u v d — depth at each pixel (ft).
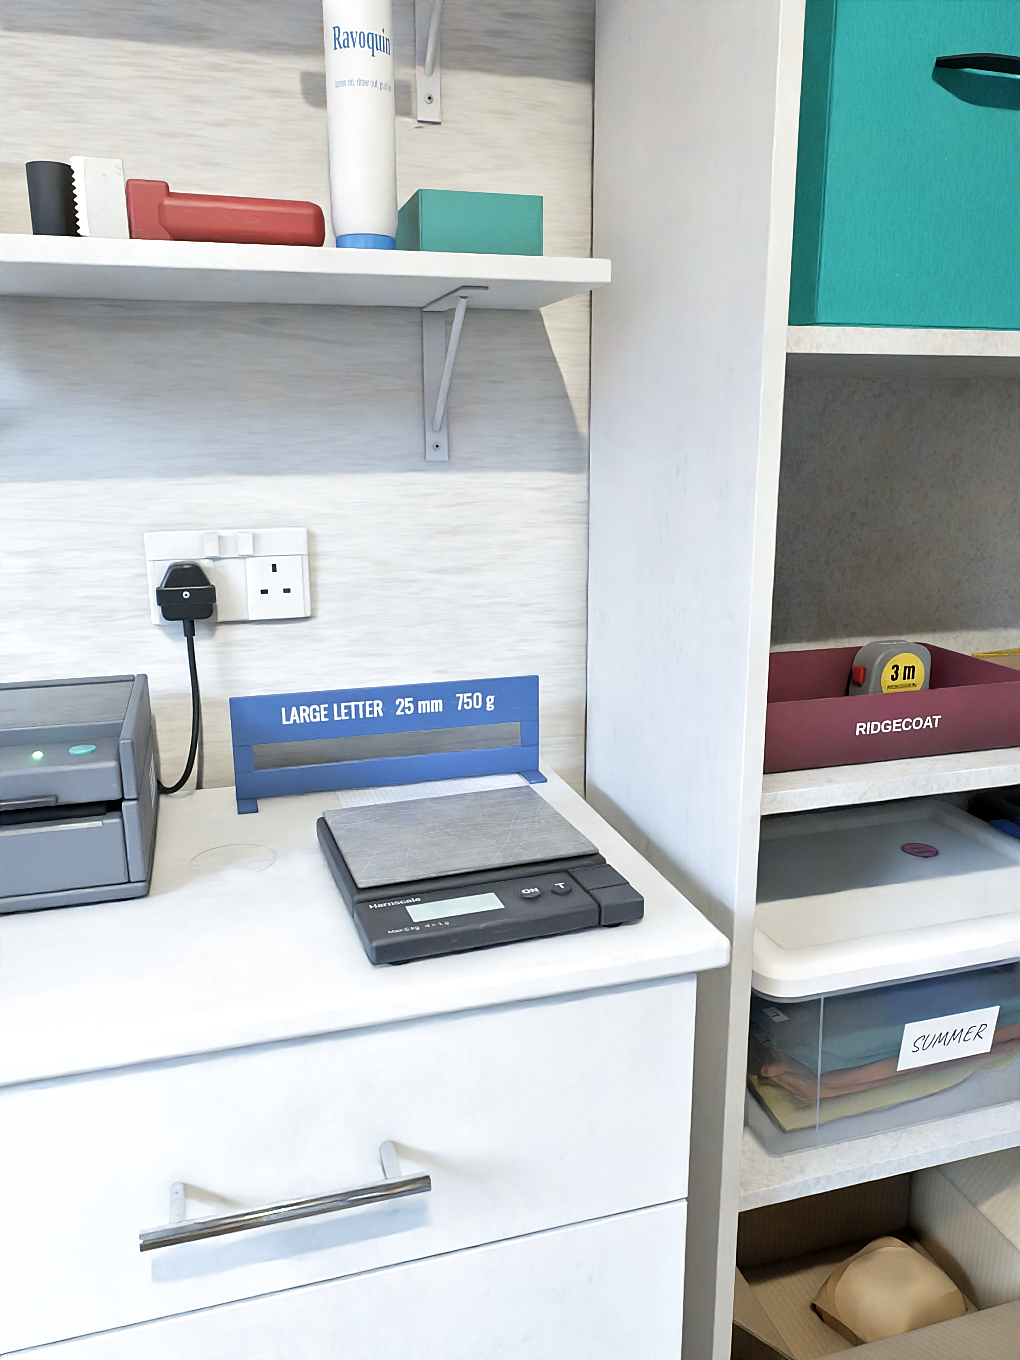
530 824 2.642
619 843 2.786
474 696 3.224
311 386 3.122
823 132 2.307
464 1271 2.302
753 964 2.779
